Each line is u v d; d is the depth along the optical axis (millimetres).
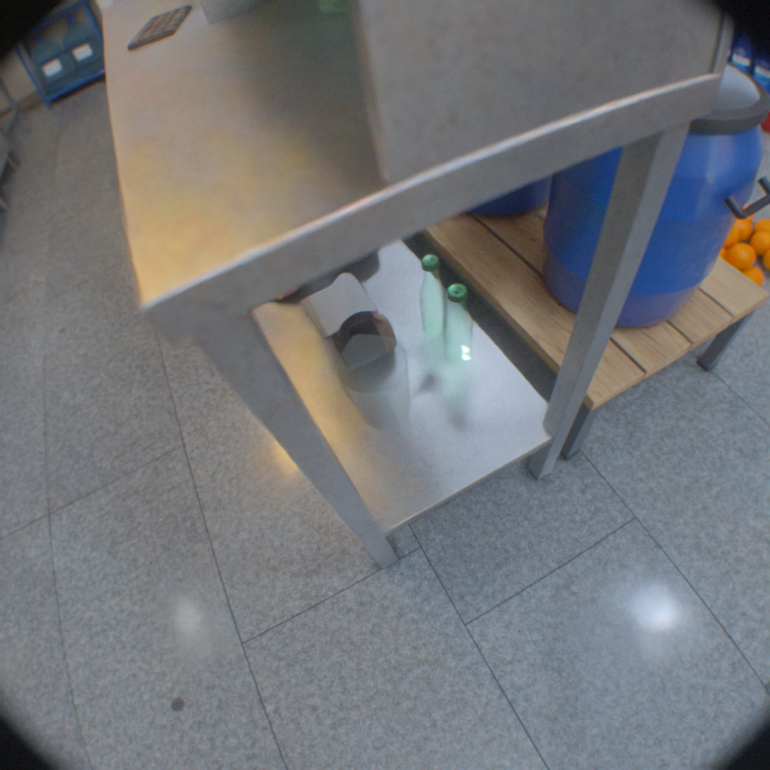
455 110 221
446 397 834
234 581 919
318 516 972
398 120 212
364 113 293
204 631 870
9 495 1120
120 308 1468
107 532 1021
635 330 806
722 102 497
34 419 1256
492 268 944
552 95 239
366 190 240
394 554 842
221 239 236
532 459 904
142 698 808
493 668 766
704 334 779
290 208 242
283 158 274
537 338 828
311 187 250
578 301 801
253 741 748
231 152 291
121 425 1192
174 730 770
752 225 1262
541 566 850
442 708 743
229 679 814
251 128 308
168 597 917
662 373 1036
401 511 728
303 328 984
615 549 844
